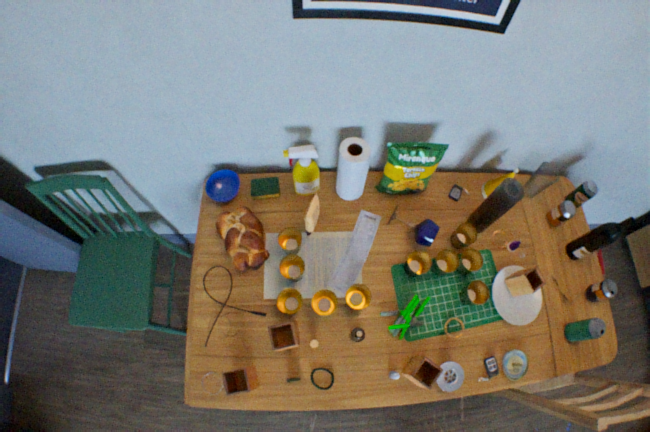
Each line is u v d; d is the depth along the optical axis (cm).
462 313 91.3
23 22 45.3
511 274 95.6
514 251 99.9
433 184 109.0
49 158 91.0
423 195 107.1
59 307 154.7
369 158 85.8
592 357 85.4
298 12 54.3
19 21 44.8
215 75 69.7
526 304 92.0
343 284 94.2
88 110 73.8
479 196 107.8
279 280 94.2
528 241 101.6
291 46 63.9
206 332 87.2
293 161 106.6
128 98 72.5
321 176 108.6
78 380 139.5
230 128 88.6
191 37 58.8
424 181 97.5
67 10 46.2
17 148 82.8
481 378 83.5
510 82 72.7
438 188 108.4
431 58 67.3
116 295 117.0
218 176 104.0
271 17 56.6
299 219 102.2
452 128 91.6
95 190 115.1
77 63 58.8
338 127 91.0
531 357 86.0
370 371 84.6
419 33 61.0
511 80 72.1
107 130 82.8
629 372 147.5
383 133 94.1
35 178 101.4
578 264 98.7
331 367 84.9
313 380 82.7
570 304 92.8
